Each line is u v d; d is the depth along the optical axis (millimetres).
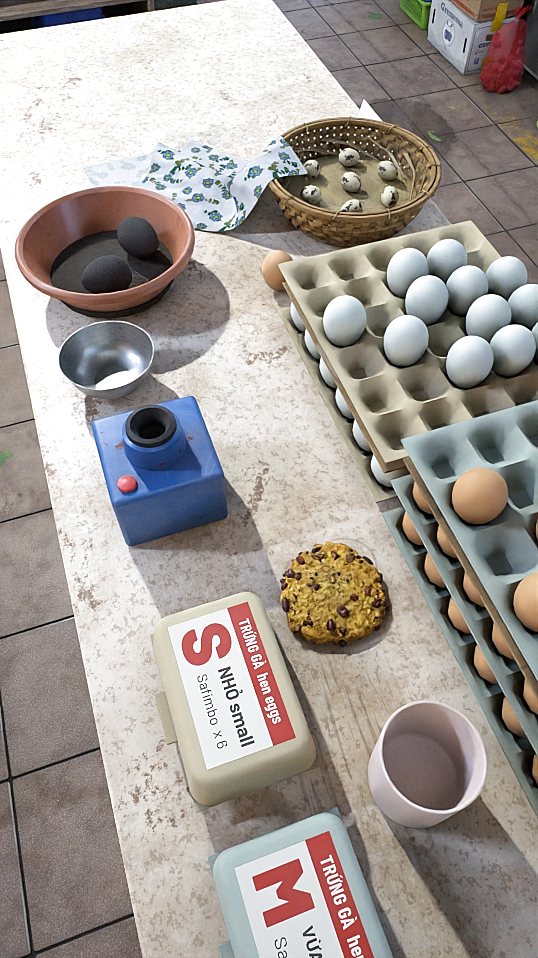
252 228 1001
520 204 2394
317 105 1193
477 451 598
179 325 888
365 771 585
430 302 733
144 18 1380
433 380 721
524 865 546
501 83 2770
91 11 2460
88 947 1193
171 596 675
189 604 670
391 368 715
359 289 801
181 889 536
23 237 882
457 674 632
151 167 1069
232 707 547
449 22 2890
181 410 698
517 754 571
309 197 959
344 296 722
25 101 1199
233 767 522
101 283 854
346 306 712
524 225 2328
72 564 695
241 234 993
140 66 1270
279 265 811
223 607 595
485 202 2400
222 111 1181
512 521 552
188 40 1327
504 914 527
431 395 722
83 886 1244
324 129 1035
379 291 795
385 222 918
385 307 775
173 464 660
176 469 657
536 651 492
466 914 527
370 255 830
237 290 925
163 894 534
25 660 1479
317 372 814
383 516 700
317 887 478
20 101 1199
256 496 741
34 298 916
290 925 465
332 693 622
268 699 550
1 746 1380
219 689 555
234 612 592
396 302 773
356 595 659
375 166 1033
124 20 1375
